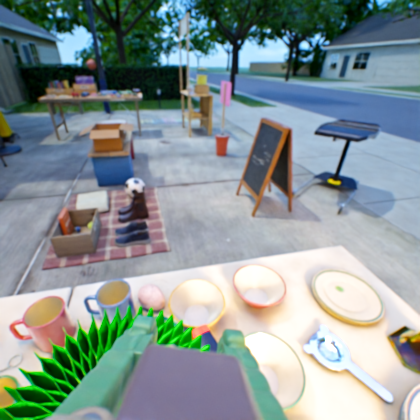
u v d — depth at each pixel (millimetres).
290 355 471
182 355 71
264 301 632
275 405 109
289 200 2362
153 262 1804
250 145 4442
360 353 527
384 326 582
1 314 600
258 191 2298
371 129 2385
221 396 55
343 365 492
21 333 559
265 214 2398
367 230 2179
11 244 1967
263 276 664
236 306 627
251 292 657
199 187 2910
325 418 429
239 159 3782
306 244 2002
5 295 1536
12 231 2118
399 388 470
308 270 739
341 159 2693
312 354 524
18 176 3140
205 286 618
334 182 2837
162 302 593
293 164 3612
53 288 1587
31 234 2084
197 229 2170
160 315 277
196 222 2266
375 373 493
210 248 1948
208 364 68
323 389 468
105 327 274
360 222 2290
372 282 700
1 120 4312
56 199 2622
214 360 71
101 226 2178
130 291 549
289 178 2224
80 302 633
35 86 8663
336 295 645
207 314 598
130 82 9295
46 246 1950
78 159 3715
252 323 586
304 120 6493
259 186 2288
